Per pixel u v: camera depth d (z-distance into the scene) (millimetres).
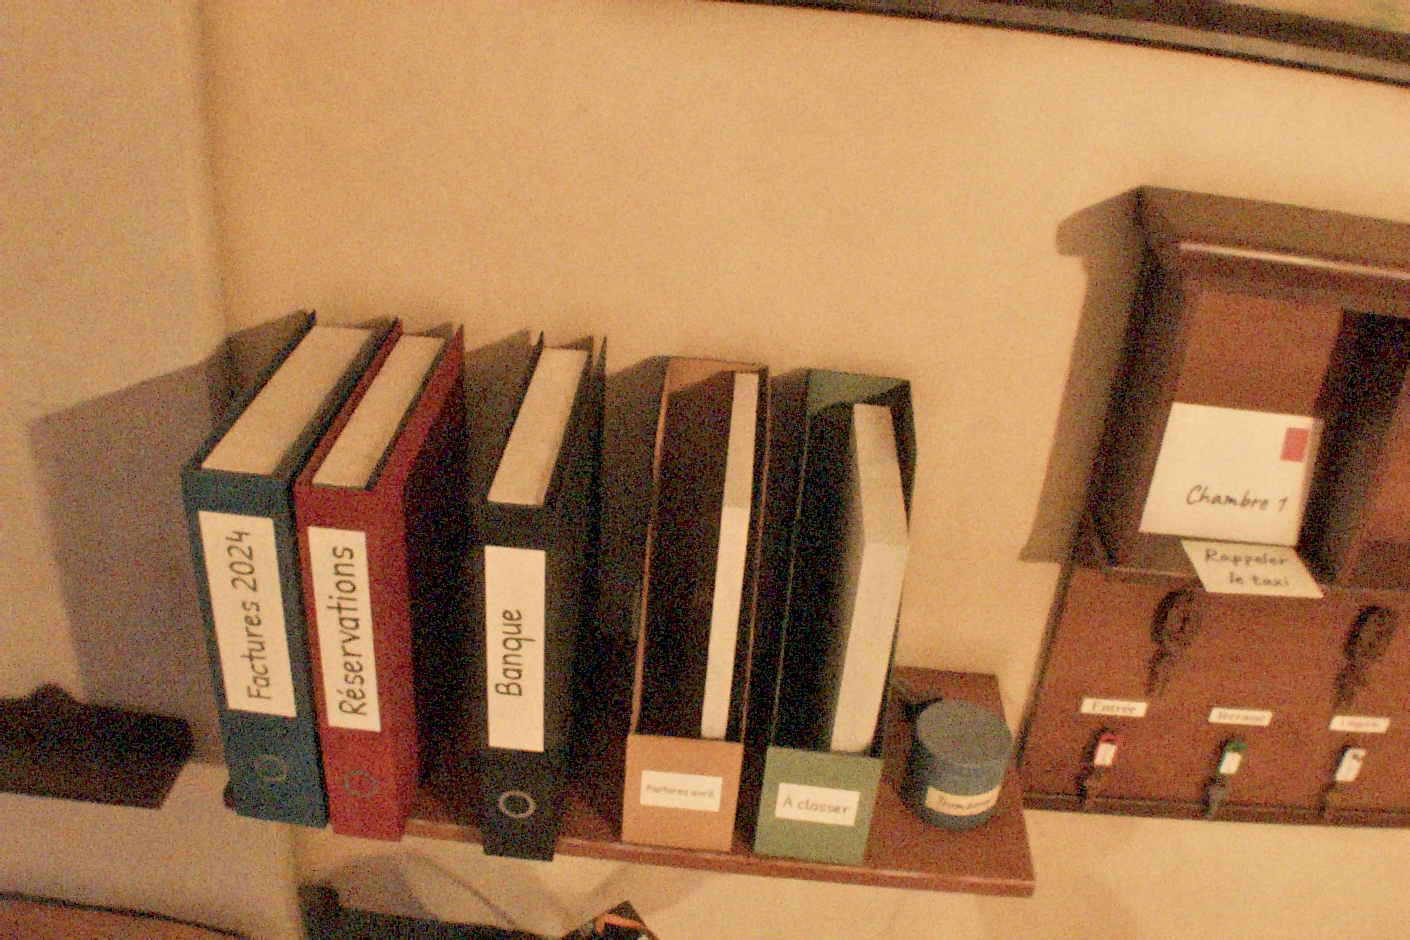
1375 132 929
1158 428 958
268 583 866
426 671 1027
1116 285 1013
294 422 916
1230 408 1035
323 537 838
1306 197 961
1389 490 1057
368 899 1445
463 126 999
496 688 886
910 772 1033
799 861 985
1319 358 1006
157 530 1152
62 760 1242
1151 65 926
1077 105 947
